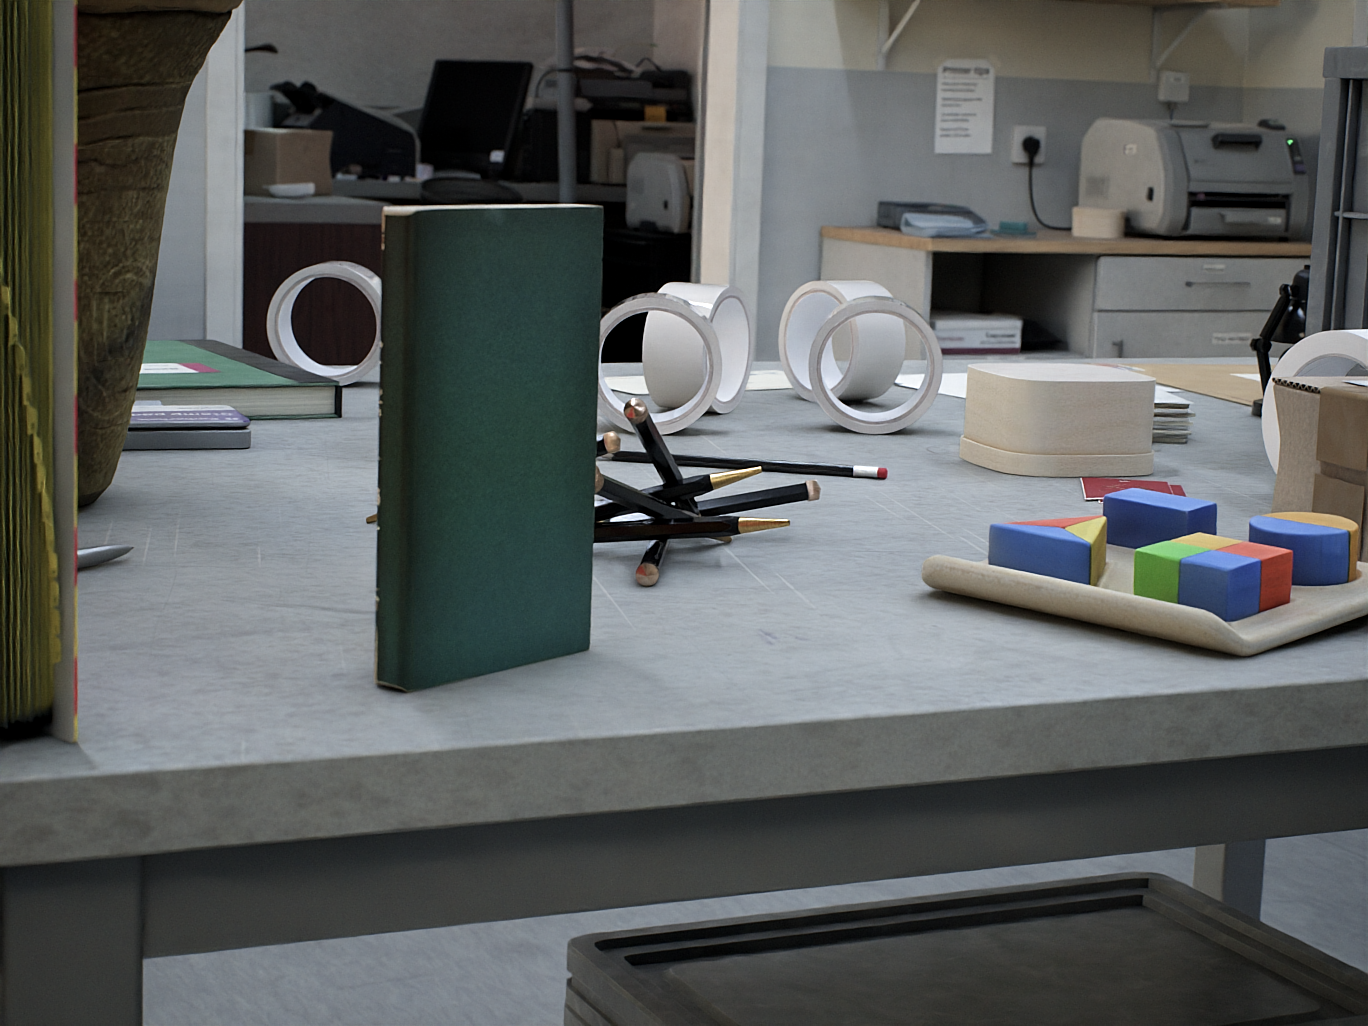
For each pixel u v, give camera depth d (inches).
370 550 48.33
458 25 342.31
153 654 38.74
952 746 37.29
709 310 70.55
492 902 37.41
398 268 35.87
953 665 40.04
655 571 45.61
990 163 221.73
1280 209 214.19
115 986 34.99
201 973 112.68
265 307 242.61
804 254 215.57
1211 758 39.36
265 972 113.11
